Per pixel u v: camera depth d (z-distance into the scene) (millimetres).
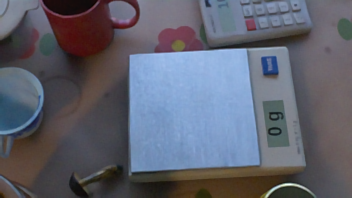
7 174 671
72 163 675
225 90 673
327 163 670
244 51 695
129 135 658
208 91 672
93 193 659
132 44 745
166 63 690
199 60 691
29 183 665
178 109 663
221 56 693
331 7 764
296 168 638
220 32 727
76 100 711
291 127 657
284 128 657
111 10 769
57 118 701
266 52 701
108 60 735
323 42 741
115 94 714
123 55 738
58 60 736
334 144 680
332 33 746
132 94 673
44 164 675
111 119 699
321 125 691
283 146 647
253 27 729
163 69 686
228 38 724
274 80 684
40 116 667
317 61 729
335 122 692
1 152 626
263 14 740
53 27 687
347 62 727
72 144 686
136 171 632
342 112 697
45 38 751
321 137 684
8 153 646
